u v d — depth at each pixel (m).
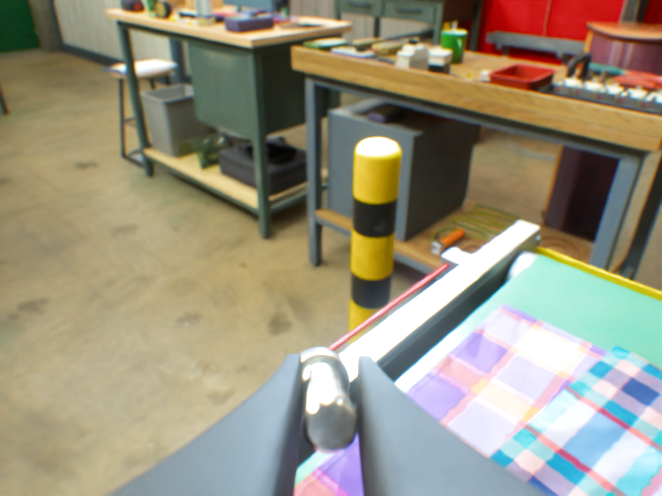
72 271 2.037
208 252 2.169
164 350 1.654
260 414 0.095
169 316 1.802
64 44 5.733
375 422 0.093
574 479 0.380
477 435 0.417
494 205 2.578
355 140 1.728
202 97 2.202
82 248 2.188
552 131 1.221
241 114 2.057
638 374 0.474
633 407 0.439
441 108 1.405
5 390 1.503
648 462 0.393
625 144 1.095
